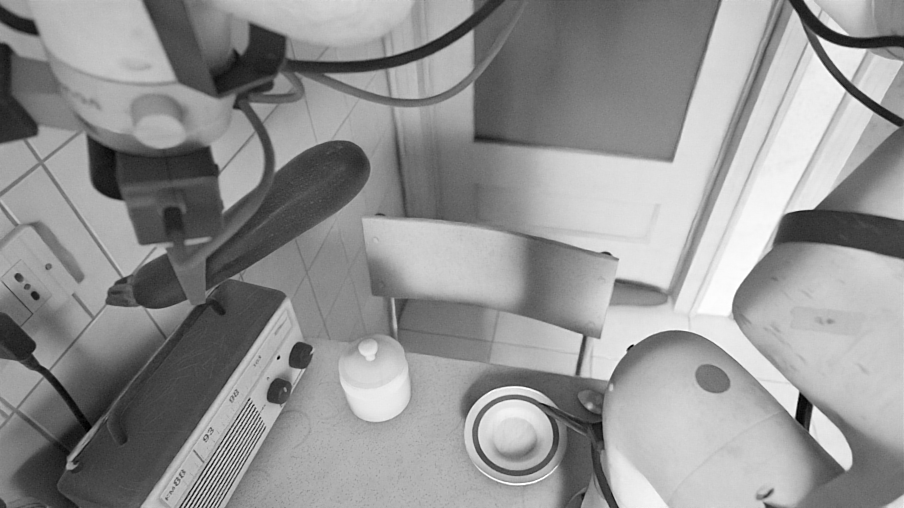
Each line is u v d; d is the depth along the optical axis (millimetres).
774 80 1167
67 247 496
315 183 387
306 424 639
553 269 797
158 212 266
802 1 337
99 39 210
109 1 200
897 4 309
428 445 624
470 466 607
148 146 255
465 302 890
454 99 1418
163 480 459
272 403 614
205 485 519
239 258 378
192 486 498
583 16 1235
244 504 574
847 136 1231
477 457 599
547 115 1428
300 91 289
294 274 950
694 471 306
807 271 301
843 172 1472
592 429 394
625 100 1363
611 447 373
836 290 287
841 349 280
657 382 333
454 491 587
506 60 1338
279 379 607
